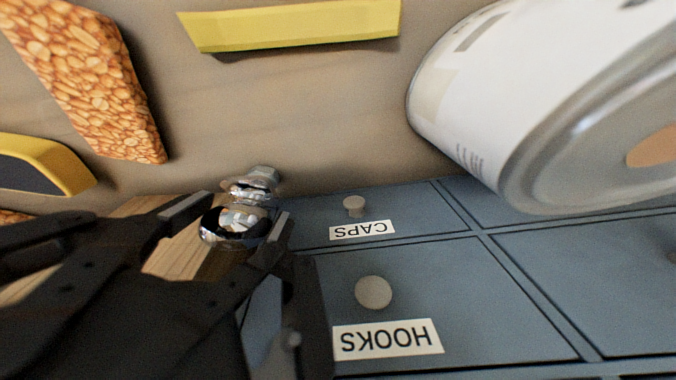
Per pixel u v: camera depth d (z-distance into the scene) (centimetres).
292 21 9.5
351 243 16.0
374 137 16.6
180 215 9.6
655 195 8.4
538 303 10.7
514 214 15.7
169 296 6.2
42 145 13.8
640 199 8.6
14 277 6.3
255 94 12.9
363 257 14.6
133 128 12.9
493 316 10.4
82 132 12.9
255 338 11.3
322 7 9.2
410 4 9.8
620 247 12.3
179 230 10.3
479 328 10.1
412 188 20.6
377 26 9.7
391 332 10.5
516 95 5.9
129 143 13.9
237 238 11.2
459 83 8.4
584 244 12.8
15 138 13.4
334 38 10.2
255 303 13.0
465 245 14.1
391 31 9.7
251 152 17.0
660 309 9.6
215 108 13.5
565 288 11.0
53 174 14.5
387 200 19.7
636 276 10.9
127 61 10.5
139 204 19.5
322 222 18.5
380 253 14.7
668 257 11.4
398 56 11.7
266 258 8.9
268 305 12.8
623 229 13.3
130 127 12.8
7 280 6.2
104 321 5.1
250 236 11.7
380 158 18.7
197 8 9.4
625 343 8.8
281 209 21.2
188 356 5.1
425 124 12.1
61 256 7.2
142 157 15.0
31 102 12.4
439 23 10.6
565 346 9.0
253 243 12.2
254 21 9.4
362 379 9.3
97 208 22.1
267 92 12.9
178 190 20.5
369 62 11.9
